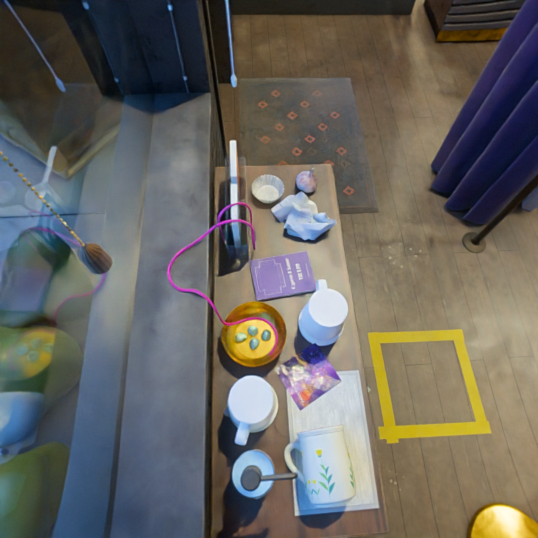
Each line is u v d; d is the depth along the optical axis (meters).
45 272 1.032
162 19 0.798
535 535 1.329
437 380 1.564
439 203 1.951
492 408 1.522
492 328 1.670
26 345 0.895
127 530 0.568
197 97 0.966
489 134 1.569
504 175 1.554
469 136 1.610
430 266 1.792
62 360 0.934
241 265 0.877
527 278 1.783
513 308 1.714
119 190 0.834
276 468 0.700
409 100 2.272
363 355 1.597
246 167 1.001
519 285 1.766
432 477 1.407
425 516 1.352
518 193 1.496
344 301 0.731
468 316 1.690
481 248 1.835
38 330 0.994
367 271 1.768
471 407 1.521
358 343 0.807
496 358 1.612
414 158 2.076
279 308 0.834
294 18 2.582
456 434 1.474
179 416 0.641
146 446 0.619
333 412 0.742
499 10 2.371
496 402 1.533
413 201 1.951
